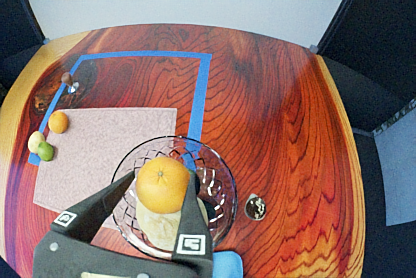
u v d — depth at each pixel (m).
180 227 0.104
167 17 0.720
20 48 0.848
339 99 0.634
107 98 0.519
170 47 0.655
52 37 0.693
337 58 0.981
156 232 0.266
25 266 0.213
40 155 0.348
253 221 0.400
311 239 0.381
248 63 0.648
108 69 0.580
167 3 0.644
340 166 0.488
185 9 0.679
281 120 0.540
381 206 1.312
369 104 1.308
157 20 0.734
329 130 0.548
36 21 0.516
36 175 0.370
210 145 0.480
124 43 0.660
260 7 0.633
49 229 0.310
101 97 0.519
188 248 0.084
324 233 0.388
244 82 0.596
